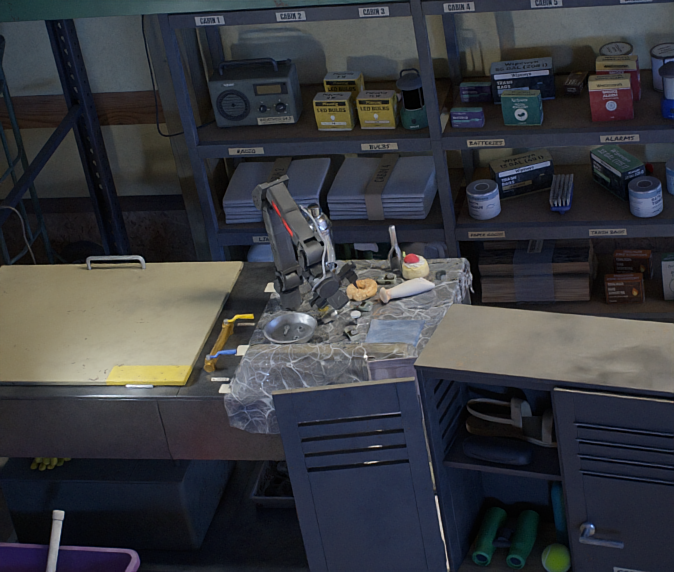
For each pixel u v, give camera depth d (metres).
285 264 5.409
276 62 6.644
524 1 6.074
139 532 5.740
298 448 3.978
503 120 6.447
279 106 6.611
